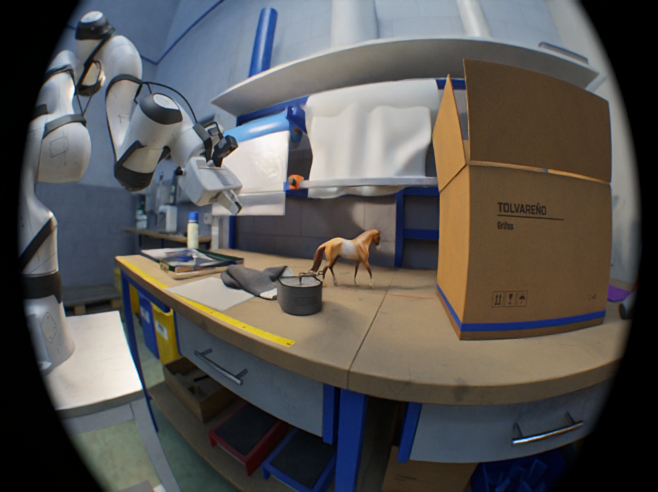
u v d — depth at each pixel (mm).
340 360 280
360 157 854
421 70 923
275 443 704
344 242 651
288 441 657
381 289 646
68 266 1413
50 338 126
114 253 2170
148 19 2054
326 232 1264
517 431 187
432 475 441
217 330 359
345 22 863
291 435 694
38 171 124
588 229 210
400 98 783
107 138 1928
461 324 307
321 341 332
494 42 593
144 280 515
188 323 498
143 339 1598
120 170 296
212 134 431
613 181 411
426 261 1048
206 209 1705
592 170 197
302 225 1326
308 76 1066
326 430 336
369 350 306
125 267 617
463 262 331
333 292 608
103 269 1977
